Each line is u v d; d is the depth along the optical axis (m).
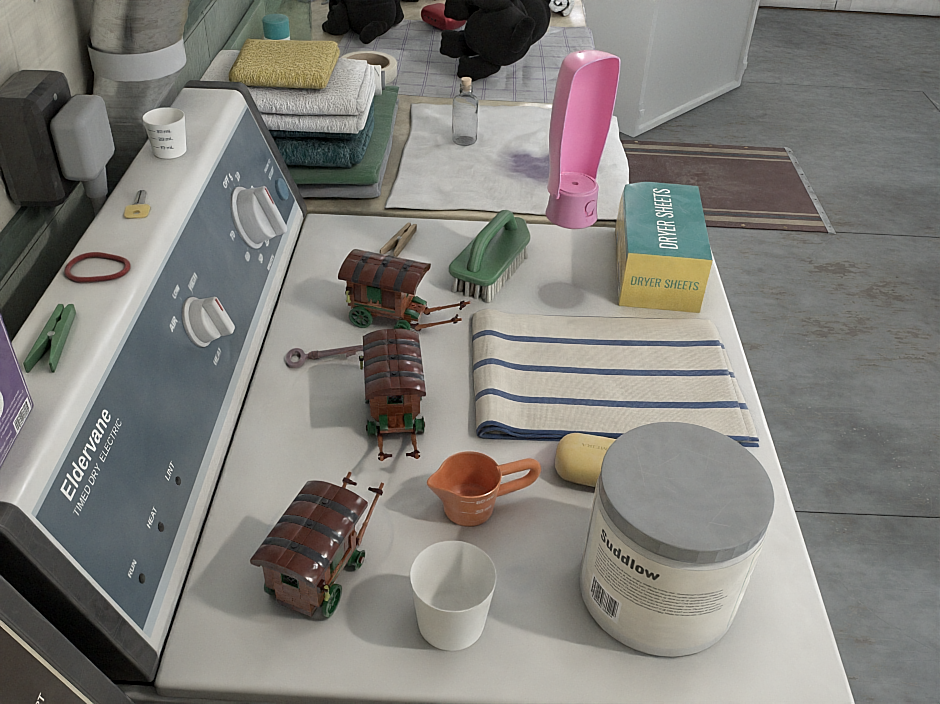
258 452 0.859
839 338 2.521
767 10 4.652
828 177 3.257
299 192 1.179
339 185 1.253
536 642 0.711
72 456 0.640
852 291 2.702
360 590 0.743
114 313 0.734
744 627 0.727
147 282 0.787
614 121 1.486
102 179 0.870
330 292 1.063
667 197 1.112
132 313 0.754
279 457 0.855
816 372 2.403
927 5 4.628
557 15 1.866
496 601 0.739
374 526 0.795
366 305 0.996
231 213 0.975
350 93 1.185
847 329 2.555
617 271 1.111
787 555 0.785
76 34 0.973
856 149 3.441
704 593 0.648
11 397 0.609
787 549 0.790
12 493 0.583
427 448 0.871
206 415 0.831
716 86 3.762
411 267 0.979
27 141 0.805
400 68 1.620
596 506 0.678
